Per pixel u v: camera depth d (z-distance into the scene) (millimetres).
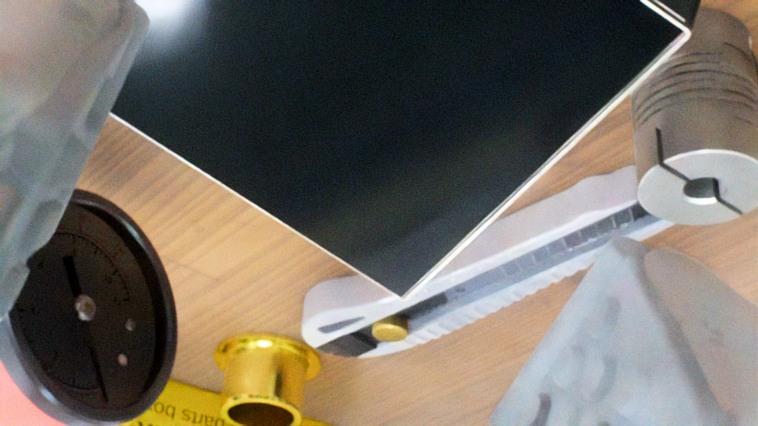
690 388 67
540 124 154
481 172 163
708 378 69
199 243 334
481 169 163
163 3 162
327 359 387
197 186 311
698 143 229
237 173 182
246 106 171
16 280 63
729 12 248
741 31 248
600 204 292
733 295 79
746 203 241
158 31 166
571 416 77
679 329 74
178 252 338
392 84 158
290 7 155
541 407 82
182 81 172
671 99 237
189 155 183
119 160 304
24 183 58
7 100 56
